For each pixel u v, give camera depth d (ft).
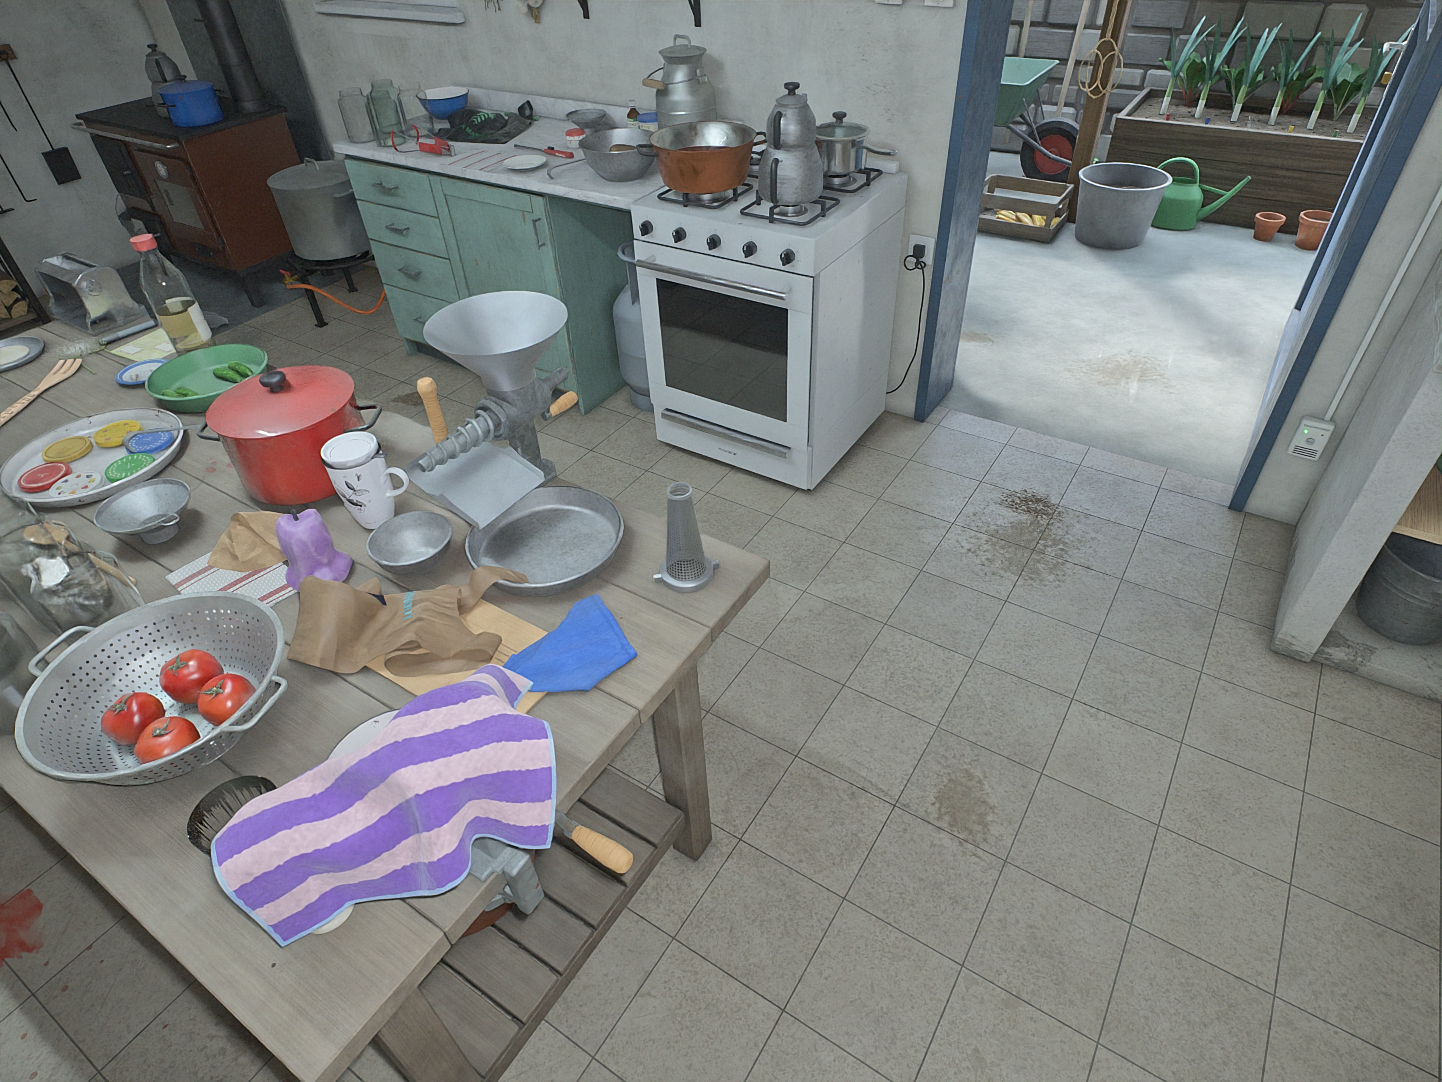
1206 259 13.130
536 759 2.649
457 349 4.344
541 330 4.456
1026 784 6.187
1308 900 5.454
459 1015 4.517
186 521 4.715
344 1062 2.650
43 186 13.441
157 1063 4.996
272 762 3.445
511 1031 4.446
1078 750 6.392
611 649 3.817
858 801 6.137
